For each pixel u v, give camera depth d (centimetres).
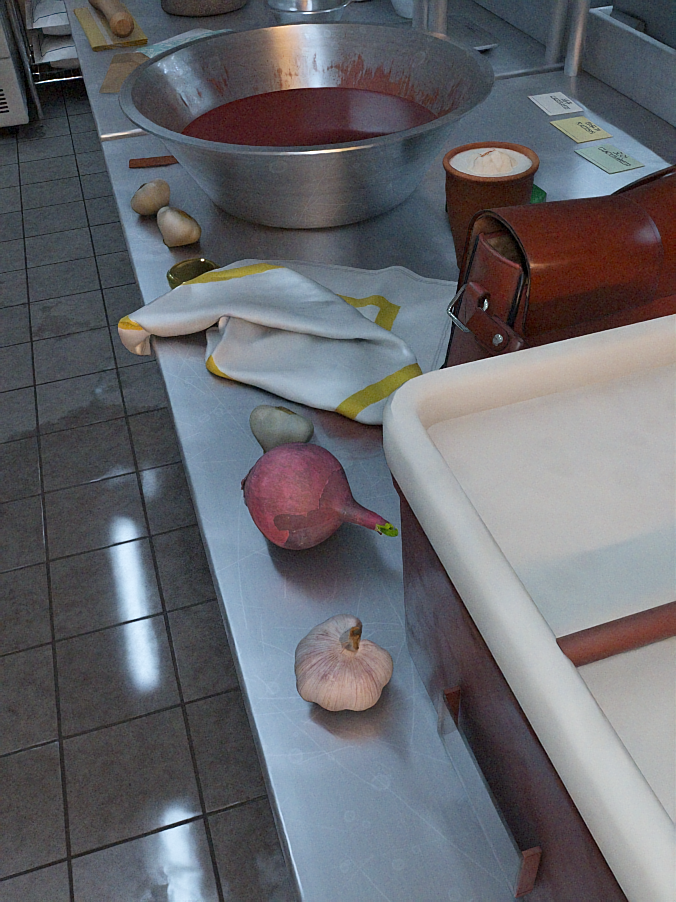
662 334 45.7
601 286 55.2
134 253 92.7
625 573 36.4
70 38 351.1
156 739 143.9
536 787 35.3
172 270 87.7
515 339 53.7
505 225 53.6
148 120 87.9
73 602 166.2
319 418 70.7
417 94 106.1
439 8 115.3
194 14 156.5
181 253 92.3
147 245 93.9
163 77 102.1
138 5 164.6
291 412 66.3
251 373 73.8
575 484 40.4
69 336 234.7
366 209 93.3
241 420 71.0
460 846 44.6
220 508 63.6
